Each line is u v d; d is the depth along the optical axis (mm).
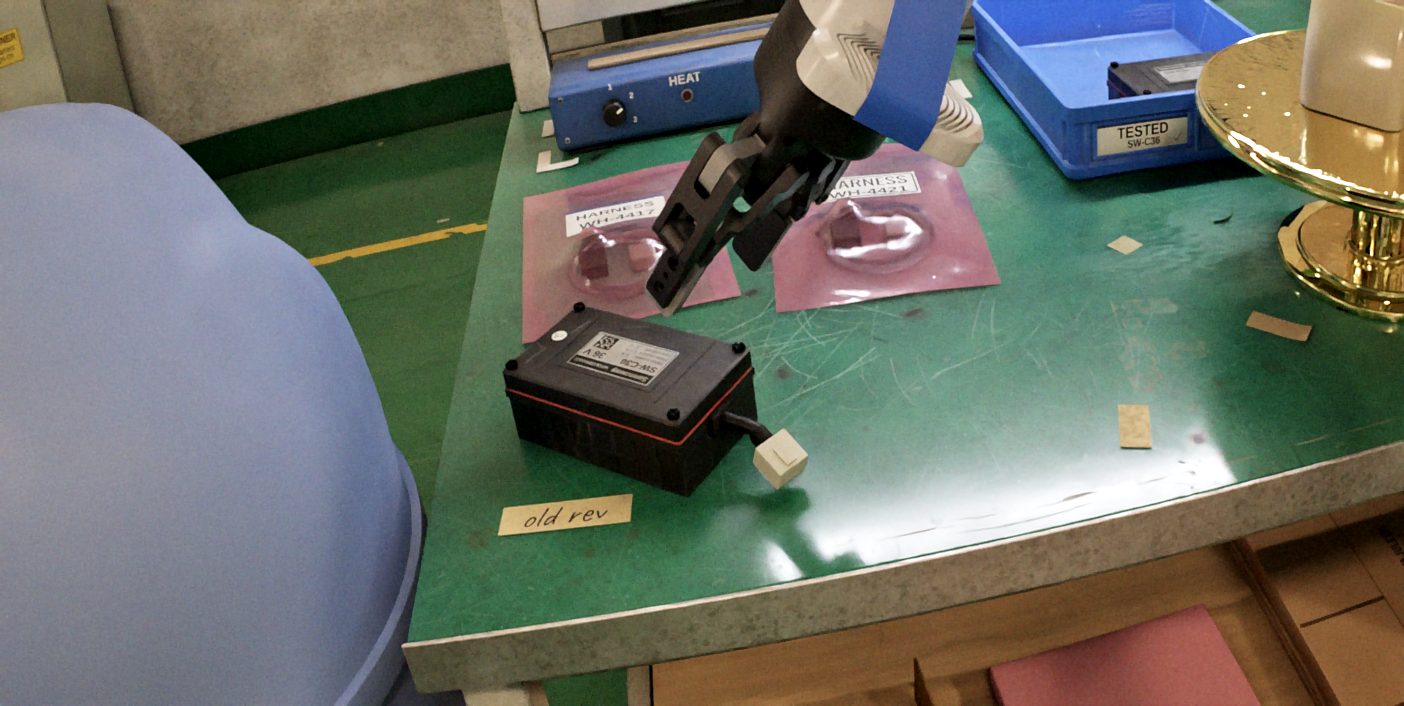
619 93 1062
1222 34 1006
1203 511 584
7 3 2980
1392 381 621
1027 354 714
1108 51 1093
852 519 619
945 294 787
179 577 536
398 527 722
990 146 968
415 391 2423
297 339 627
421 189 3322
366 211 3267
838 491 640
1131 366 685
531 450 718
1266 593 1286
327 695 628
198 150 3718
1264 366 659
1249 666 1226
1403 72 626
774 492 648
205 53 3578
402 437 2290
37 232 529
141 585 521
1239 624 1282
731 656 1409
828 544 607
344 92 3684
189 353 556
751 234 663
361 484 666
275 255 642
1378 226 699
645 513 652
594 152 1089
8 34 3024
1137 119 867
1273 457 592
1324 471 579
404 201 3273
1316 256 727
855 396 709
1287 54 763
